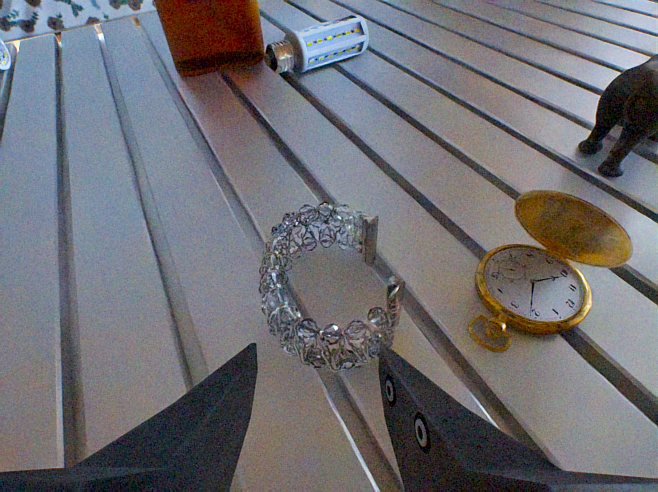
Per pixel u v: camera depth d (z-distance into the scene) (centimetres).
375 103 32.6
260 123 33.9
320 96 34.1
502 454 6.9
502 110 30.5
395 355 11.2
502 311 17.4
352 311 18.5
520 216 19.2
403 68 37.9
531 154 26.3
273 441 14.7
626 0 46.8
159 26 50.8
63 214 26.4
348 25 37.0
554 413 14.8
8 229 24.3
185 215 24.1
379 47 41.0
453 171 25.5
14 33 50.2
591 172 24.7
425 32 43.2
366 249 19.6
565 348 16.6
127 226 23.8
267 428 15.1
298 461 14.2
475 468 6.6
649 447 13.8
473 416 8.1
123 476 5.3
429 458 8.1
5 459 14.8
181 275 20.8
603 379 15.5
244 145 29.3
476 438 7.4
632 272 19.2
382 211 23.3
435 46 40.3
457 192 24.0
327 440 14.6
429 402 8.7
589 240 17.3
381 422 15.0
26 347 18.3
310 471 14.0
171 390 16.4
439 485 7.6
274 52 34.6
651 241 20.3
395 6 51.0
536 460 6.8
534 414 14.8
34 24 50.5
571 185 23.8
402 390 9.6
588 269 19.4
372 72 36.8
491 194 23.7
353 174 26.0
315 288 19.6
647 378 15.4
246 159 28.0
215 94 35.7
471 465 6.7
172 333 18.4
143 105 35.1
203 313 19.0
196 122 32.9
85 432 15.4
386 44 41.5
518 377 15.8
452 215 22.6
